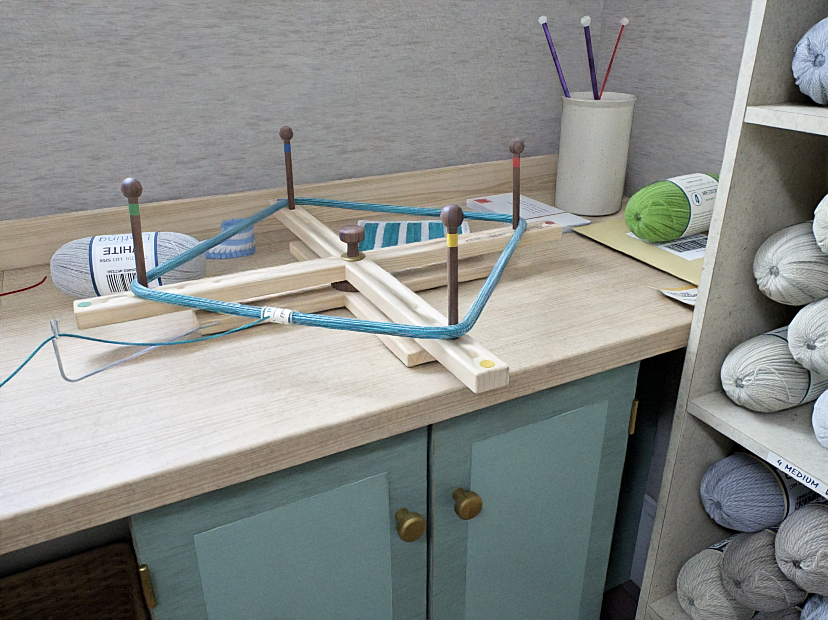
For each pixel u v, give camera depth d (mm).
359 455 665
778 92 674
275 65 1058
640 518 1472
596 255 1005
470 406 677
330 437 608
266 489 628
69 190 988
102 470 543
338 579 715
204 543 616
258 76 1052
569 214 1158
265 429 595
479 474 757
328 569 702
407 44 1147
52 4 895
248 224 928
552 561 890
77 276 809
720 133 1126
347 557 709
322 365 700
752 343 763
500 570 844
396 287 744
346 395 646
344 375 681
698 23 1122
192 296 692
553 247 1039
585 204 1177
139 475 537
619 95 1190
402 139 1210
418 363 688
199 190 1076
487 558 822
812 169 749
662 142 1240
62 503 512
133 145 1006
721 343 793
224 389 657
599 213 1181
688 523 918
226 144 1069
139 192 682
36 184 965
